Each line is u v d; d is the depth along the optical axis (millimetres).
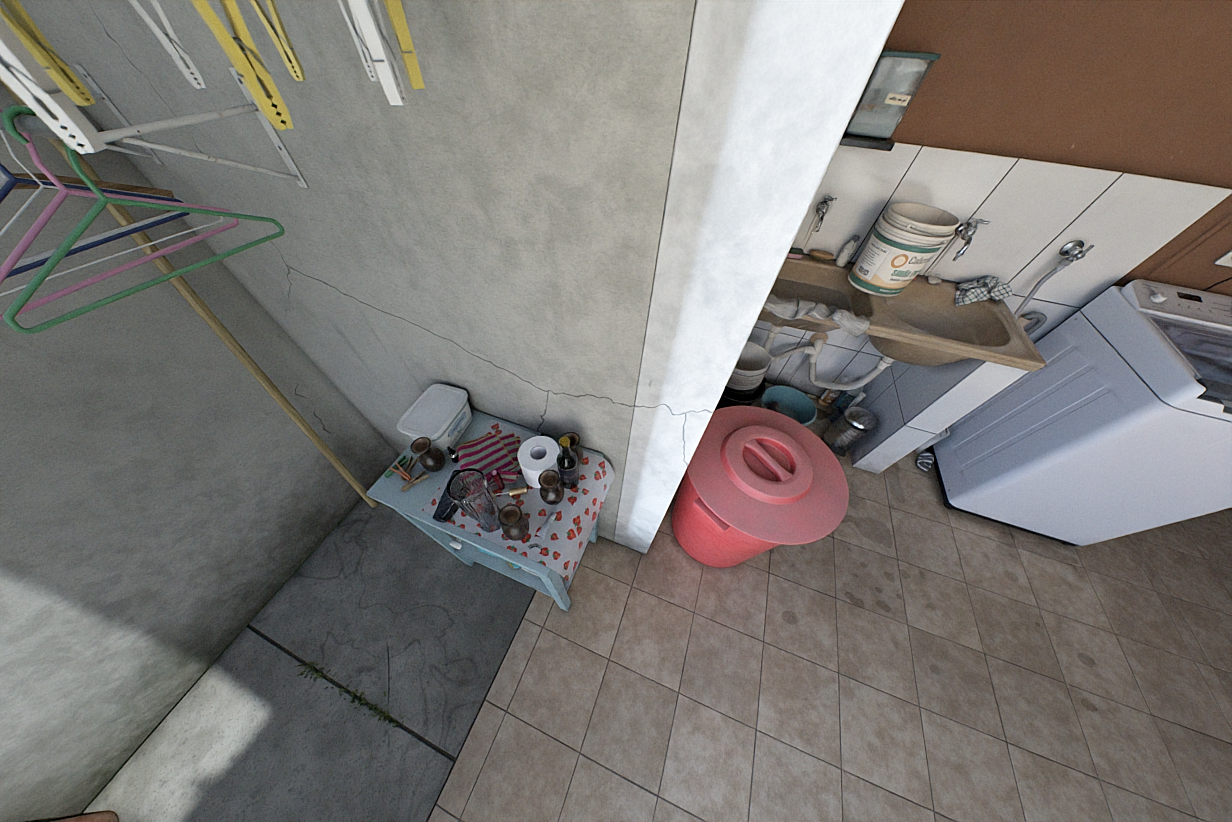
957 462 1666
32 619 801
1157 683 1227
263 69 173
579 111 370
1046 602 1409
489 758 1097
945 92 1080
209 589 1162
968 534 1598
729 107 322
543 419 931
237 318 1016
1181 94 908
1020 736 1137
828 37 268
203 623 1174
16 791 845
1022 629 1345
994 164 1150
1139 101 946
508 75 368
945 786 1061
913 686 1228
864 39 262
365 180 546
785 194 358
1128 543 1575
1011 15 927
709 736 1139
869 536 1588
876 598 1418
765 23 275
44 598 811
